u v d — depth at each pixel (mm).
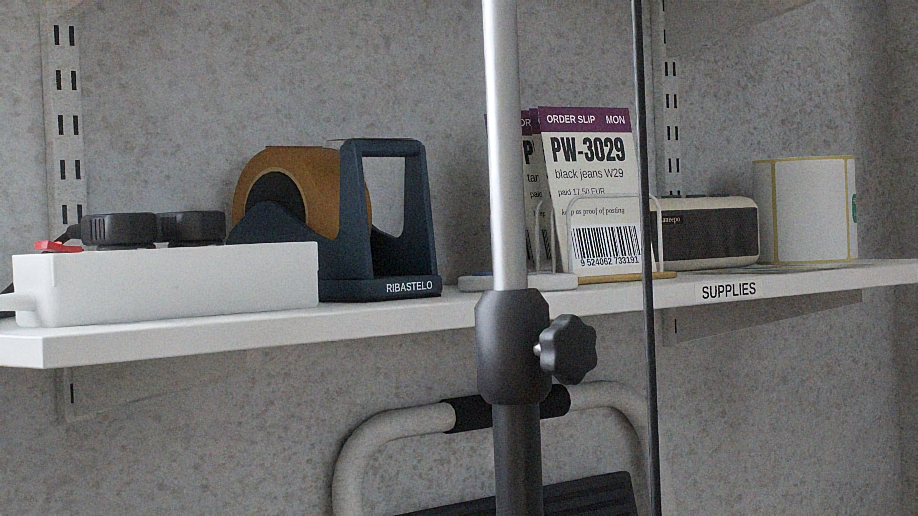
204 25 1259
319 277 1161
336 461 1341
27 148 1156
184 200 1244
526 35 1498
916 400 1895
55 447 1168
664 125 1610
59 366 883
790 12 1776
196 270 1023
